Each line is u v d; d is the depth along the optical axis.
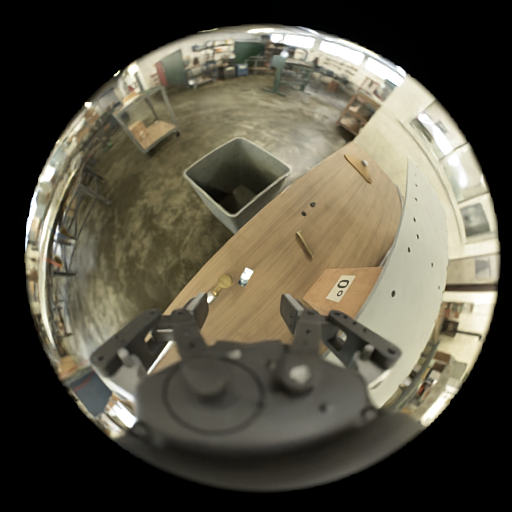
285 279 0.228
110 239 0.902
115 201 0.938
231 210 1.037
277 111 1.261
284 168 0.610
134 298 0.894
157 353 0.051
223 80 1.422
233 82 1.402
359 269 0.142
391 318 0.082
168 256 0.968
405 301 0.084
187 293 0.211
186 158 1.061
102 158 0.925
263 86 1.416
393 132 0.560
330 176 0.259
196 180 0.654
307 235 0.239
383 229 0.263
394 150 0.749
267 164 0.667
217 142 1.108
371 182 0.273
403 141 0.542
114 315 0.830
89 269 0.814
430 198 0.113
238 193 1.056
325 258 0.238
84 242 0.819
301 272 0.232
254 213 0.745
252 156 0.682
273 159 0.602
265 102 1.284
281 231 0.235
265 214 0.236
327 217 0.247
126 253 0.921
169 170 1.033
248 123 1.176
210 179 0.741
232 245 0.226
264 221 0.234
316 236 0.240
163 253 0.966
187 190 1.031
